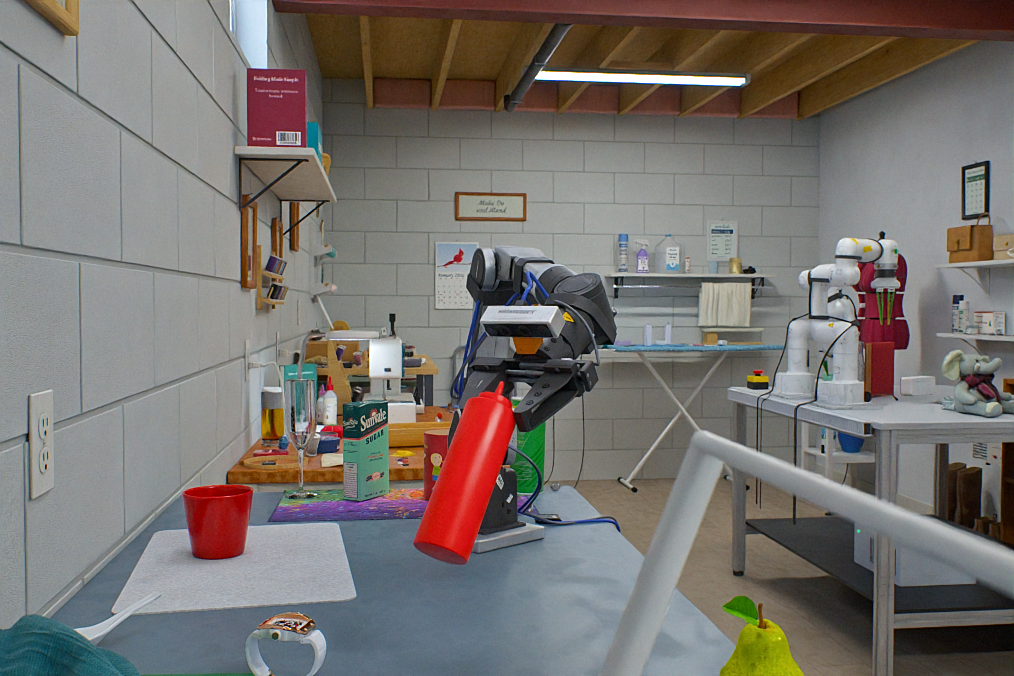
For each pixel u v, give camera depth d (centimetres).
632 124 650.6
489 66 593.5
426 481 178.9
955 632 350.3
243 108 272.6
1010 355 464.8
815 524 416.5
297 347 440.6
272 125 258.4
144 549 143.5
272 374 341.9
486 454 96.5
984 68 484.5
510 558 138.9
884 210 581.5
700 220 658.6
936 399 370.7
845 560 357.7
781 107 656.0
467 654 100.7
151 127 164.6
